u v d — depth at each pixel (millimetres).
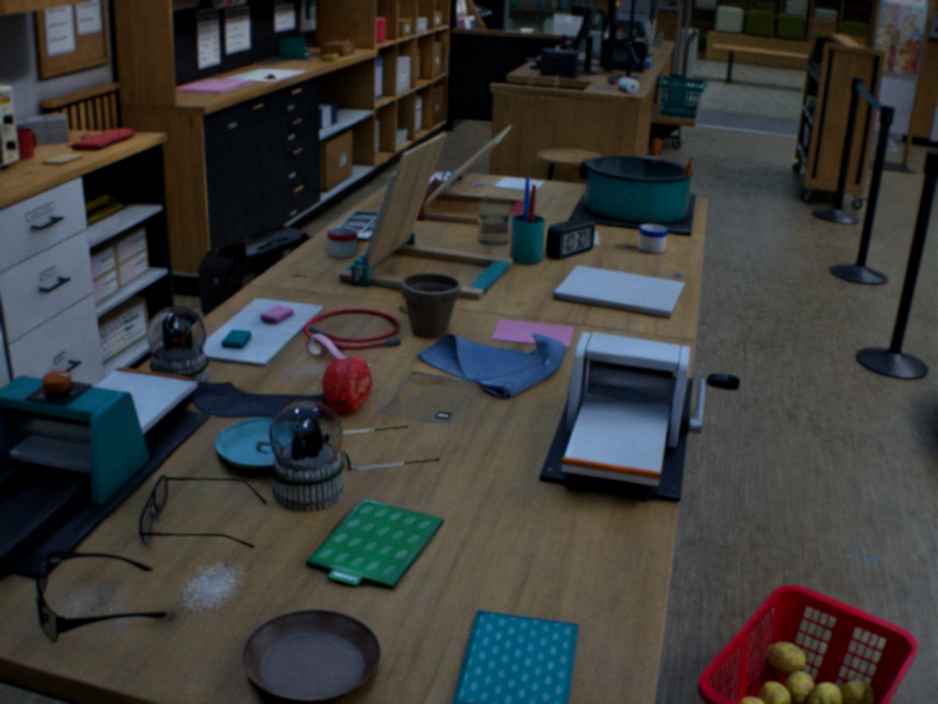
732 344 4286
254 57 5500
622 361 1485
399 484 1397
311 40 6242
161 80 4182
